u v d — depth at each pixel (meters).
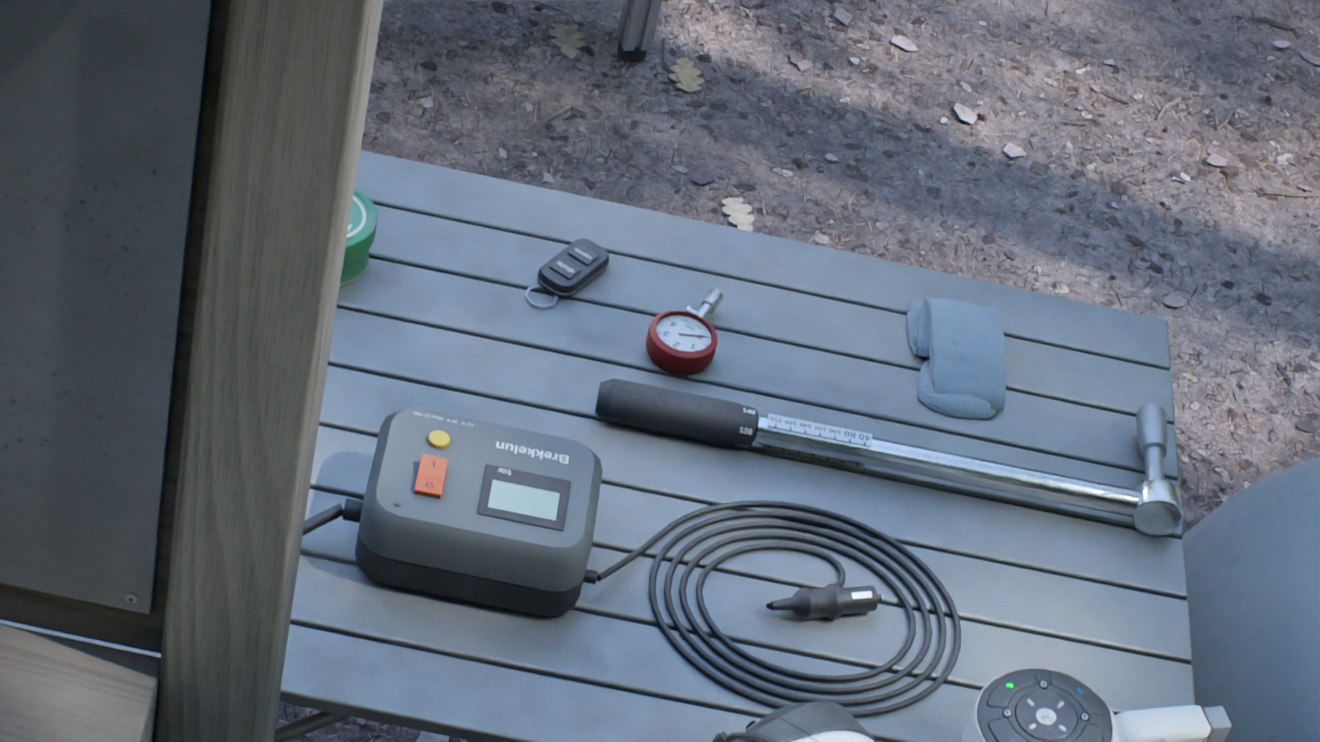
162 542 1.617
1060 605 2.180
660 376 2.285
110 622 1.667
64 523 1.606
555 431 2.214
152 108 1.404
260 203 1.420
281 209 1.422
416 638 2.028
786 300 2.386
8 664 1.652
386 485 2.033
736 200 3.616
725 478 2.212
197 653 1.648
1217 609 2.476
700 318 2.308
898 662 2.102
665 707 2.025
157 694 1.681
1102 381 2.389
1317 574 2.427
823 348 2.352
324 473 2.131
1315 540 2.461
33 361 1.525
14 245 1.471
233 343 1.484
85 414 1.547
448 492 2.040
